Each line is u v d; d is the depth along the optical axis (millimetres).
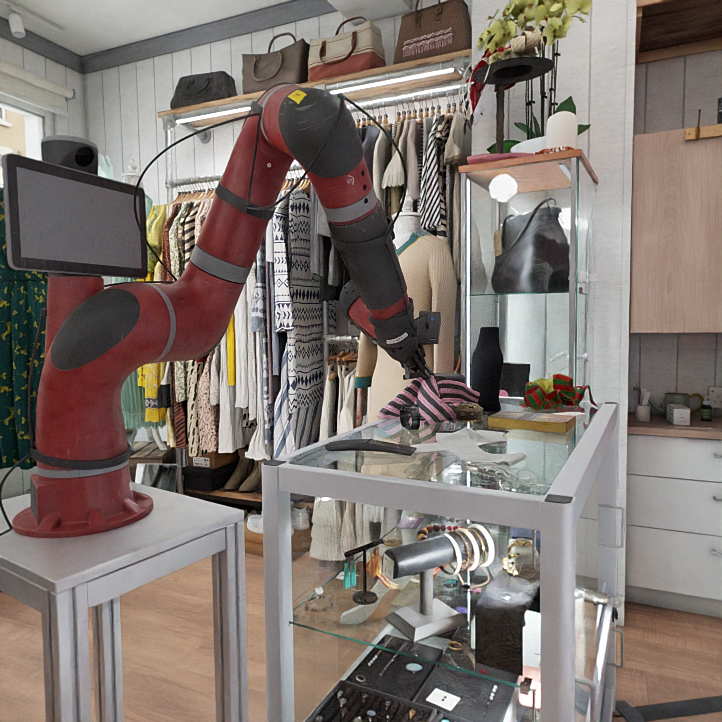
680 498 2172
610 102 2061
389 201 2395
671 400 2364
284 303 2536
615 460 1619
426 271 1947
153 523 919
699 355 2422
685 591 2186
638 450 2219
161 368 2880
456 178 2290
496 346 1519
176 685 1827
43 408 880
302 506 2917
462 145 2348
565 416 1297
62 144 889
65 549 820
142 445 3407
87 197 926
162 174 3507
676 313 2024
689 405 2363
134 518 925
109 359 873
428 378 1405
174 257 2770
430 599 992
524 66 1868
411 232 2023
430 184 2239
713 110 2349
